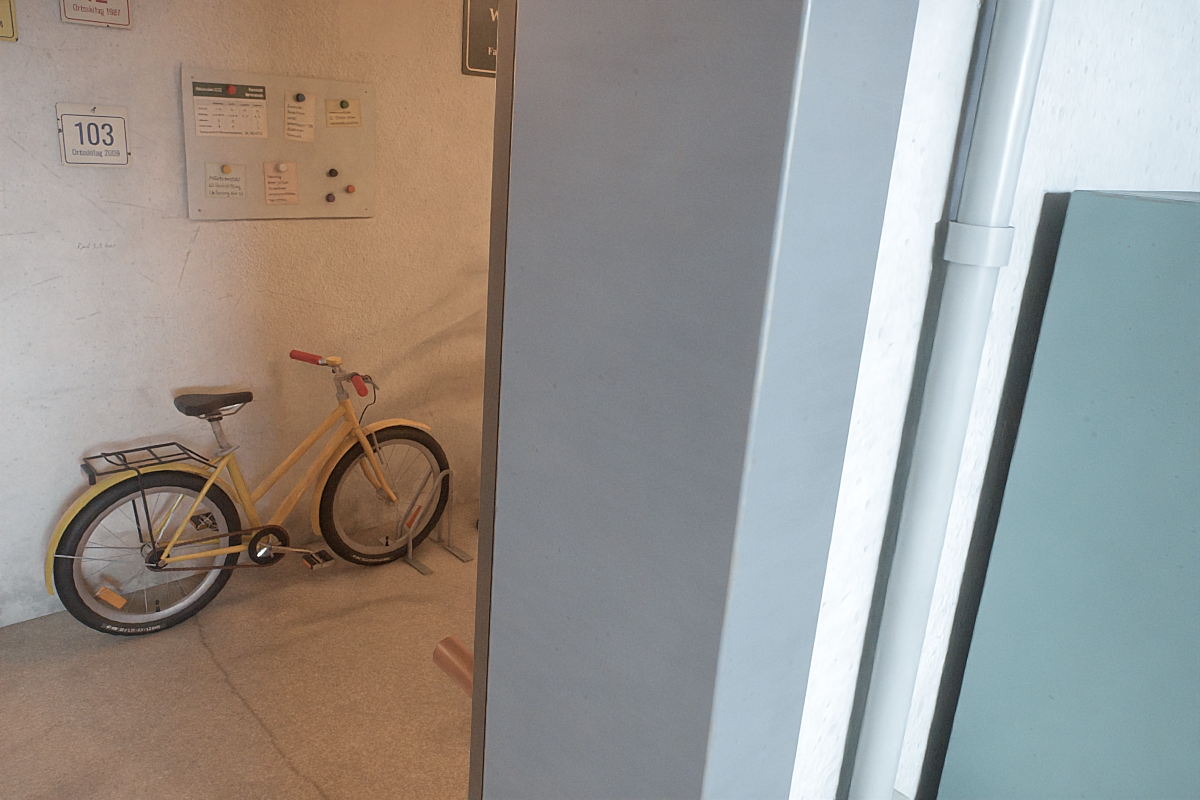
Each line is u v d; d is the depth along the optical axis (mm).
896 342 295
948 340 293
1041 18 263
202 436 2833
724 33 223
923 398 306
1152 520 327
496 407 344
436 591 2950
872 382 291
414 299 3226
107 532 2713
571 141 270
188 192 2603
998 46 269
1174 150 431
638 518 272
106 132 2426
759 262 225
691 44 231
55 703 2282
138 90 2458
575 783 316
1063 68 326
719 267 235
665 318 252
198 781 2061
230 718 2276
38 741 2147
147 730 2211
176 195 2594
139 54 2437
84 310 2511
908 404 313
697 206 237
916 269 291
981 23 278
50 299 2447
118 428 2655
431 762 2177
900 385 305
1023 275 350
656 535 267
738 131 224
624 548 279
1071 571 351
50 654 2475
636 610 279
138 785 2035
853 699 347
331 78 2810
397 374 3260
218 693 2368
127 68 2426
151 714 2269
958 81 278
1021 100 270
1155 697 335
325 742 2217
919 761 415
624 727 291
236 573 2966
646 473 266
